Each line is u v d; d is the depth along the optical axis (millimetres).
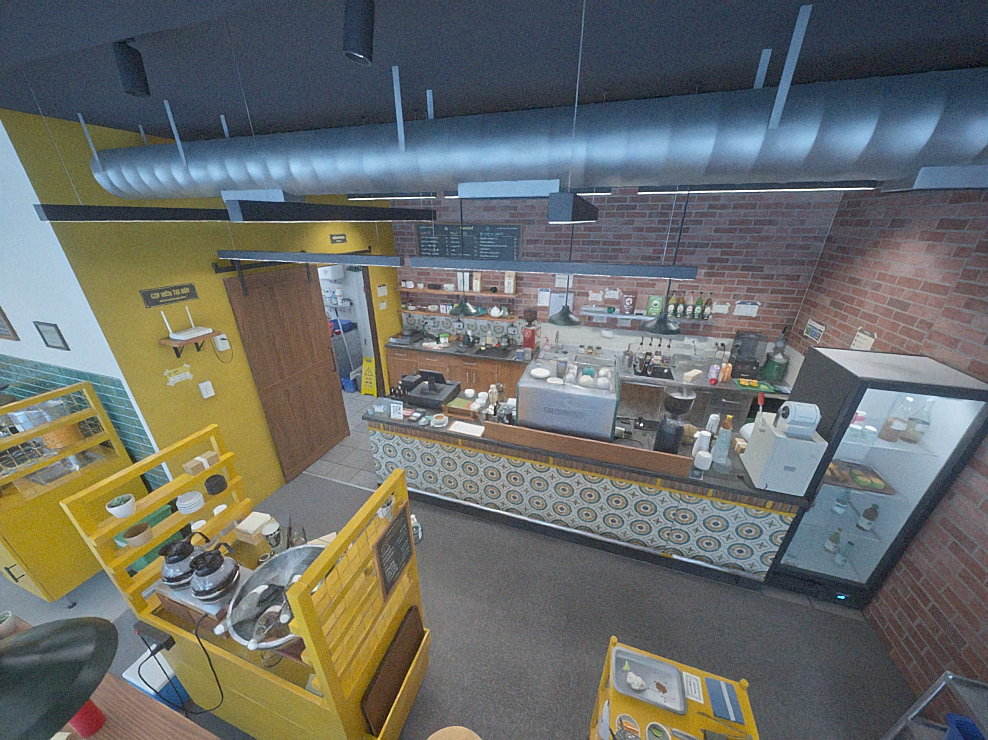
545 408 2540
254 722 1617
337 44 1064
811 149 978
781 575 2578
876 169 986
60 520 2295
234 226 2772
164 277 2377
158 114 1772
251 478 3204
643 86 1400
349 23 730
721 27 970
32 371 2626
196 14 468
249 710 1562
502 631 2289
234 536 1894
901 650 2092
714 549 2508
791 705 1940
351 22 729
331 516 3175
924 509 2002
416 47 1083
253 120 1880
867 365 2024
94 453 2628
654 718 1241
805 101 951
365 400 5213
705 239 3688
